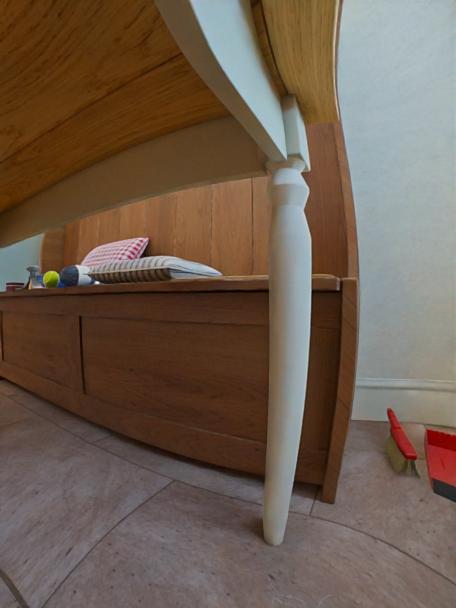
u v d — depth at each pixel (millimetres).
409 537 401
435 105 784
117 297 740
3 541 396
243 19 227
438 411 770
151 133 475
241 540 393
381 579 345
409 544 391
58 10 260
